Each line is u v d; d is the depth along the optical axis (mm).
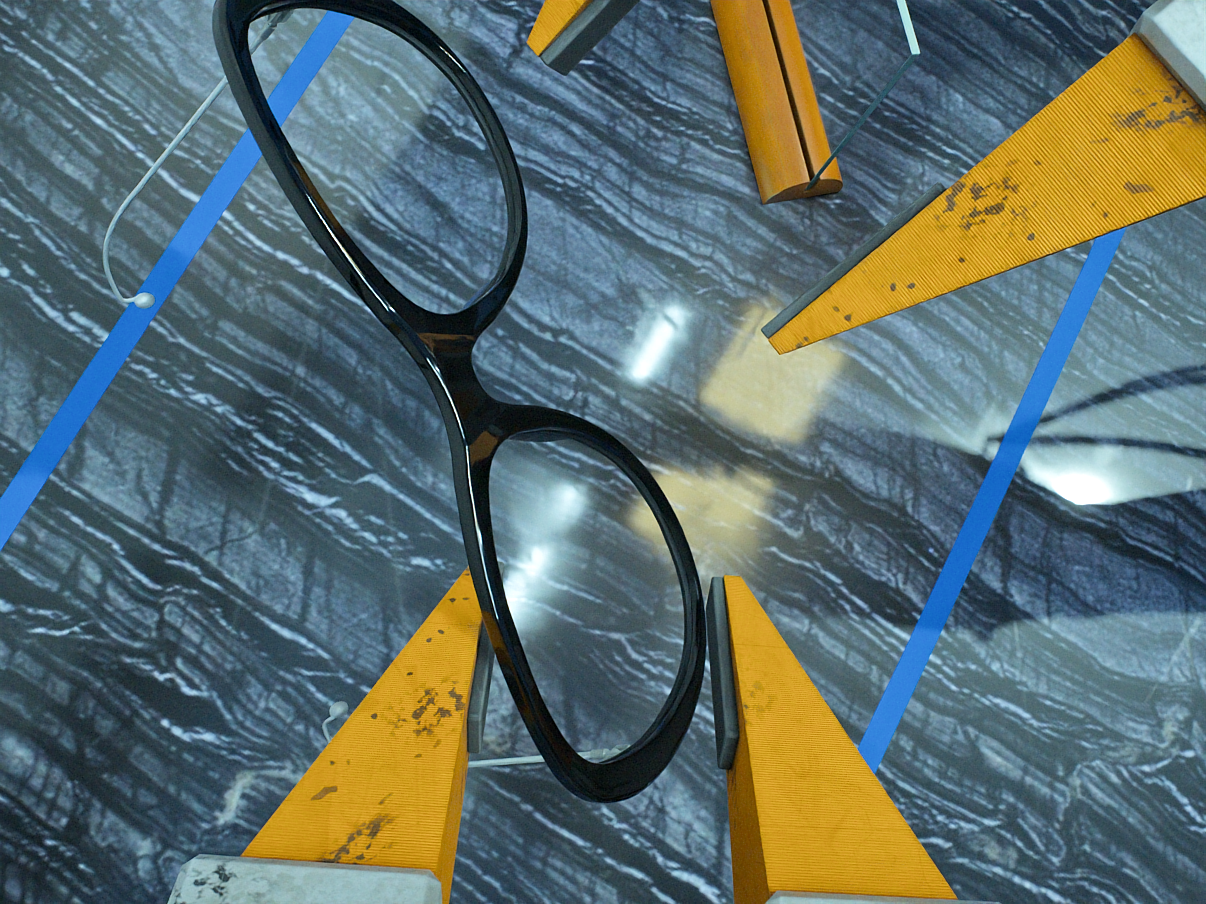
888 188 501
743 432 473
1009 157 127
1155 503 494
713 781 447
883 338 489
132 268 449
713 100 496
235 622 432
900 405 485
